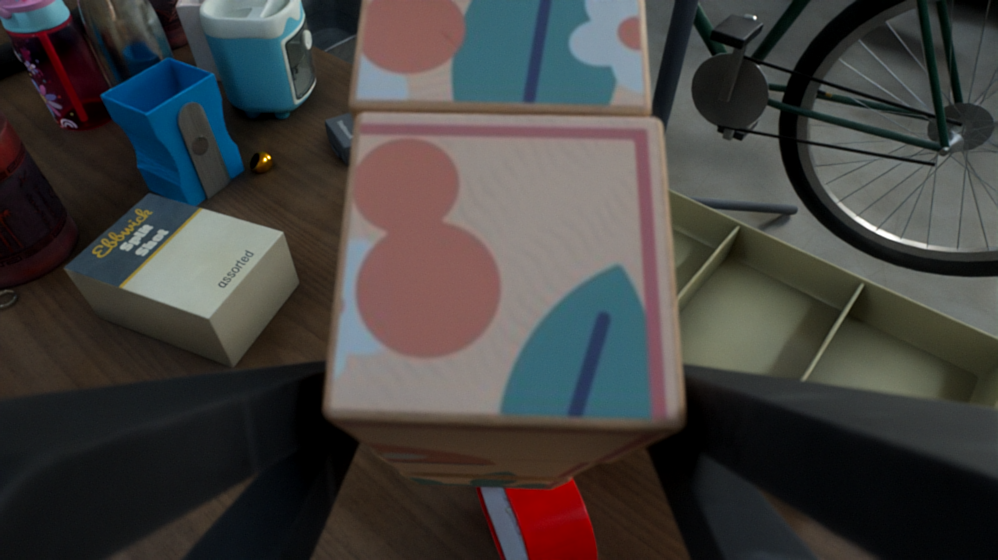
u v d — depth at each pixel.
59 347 0.554
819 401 0.064
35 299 0.592
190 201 0.668
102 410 0.057
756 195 1.807
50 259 0.609
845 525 0.053
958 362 0.437
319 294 0.590
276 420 0.076
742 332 0.459
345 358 0.080
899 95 2.135
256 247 0.537
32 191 0.577
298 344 0.551
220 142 0.672
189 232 0.551
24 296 0.594
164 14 0.873
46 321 0.574
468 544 0.434
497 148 0.089
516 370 0.079
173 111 0.608
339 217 0.660
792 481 0.060
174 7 0.879
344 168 0.716
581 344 0.080
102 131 0.774
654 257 0.083
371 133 0.091
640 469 0.468
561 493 0.342
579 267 0.083
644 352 0.079
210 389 0.070
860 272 1.602
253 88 0.743
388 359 0.080
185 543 0.438
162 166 0.651
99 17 0.608
